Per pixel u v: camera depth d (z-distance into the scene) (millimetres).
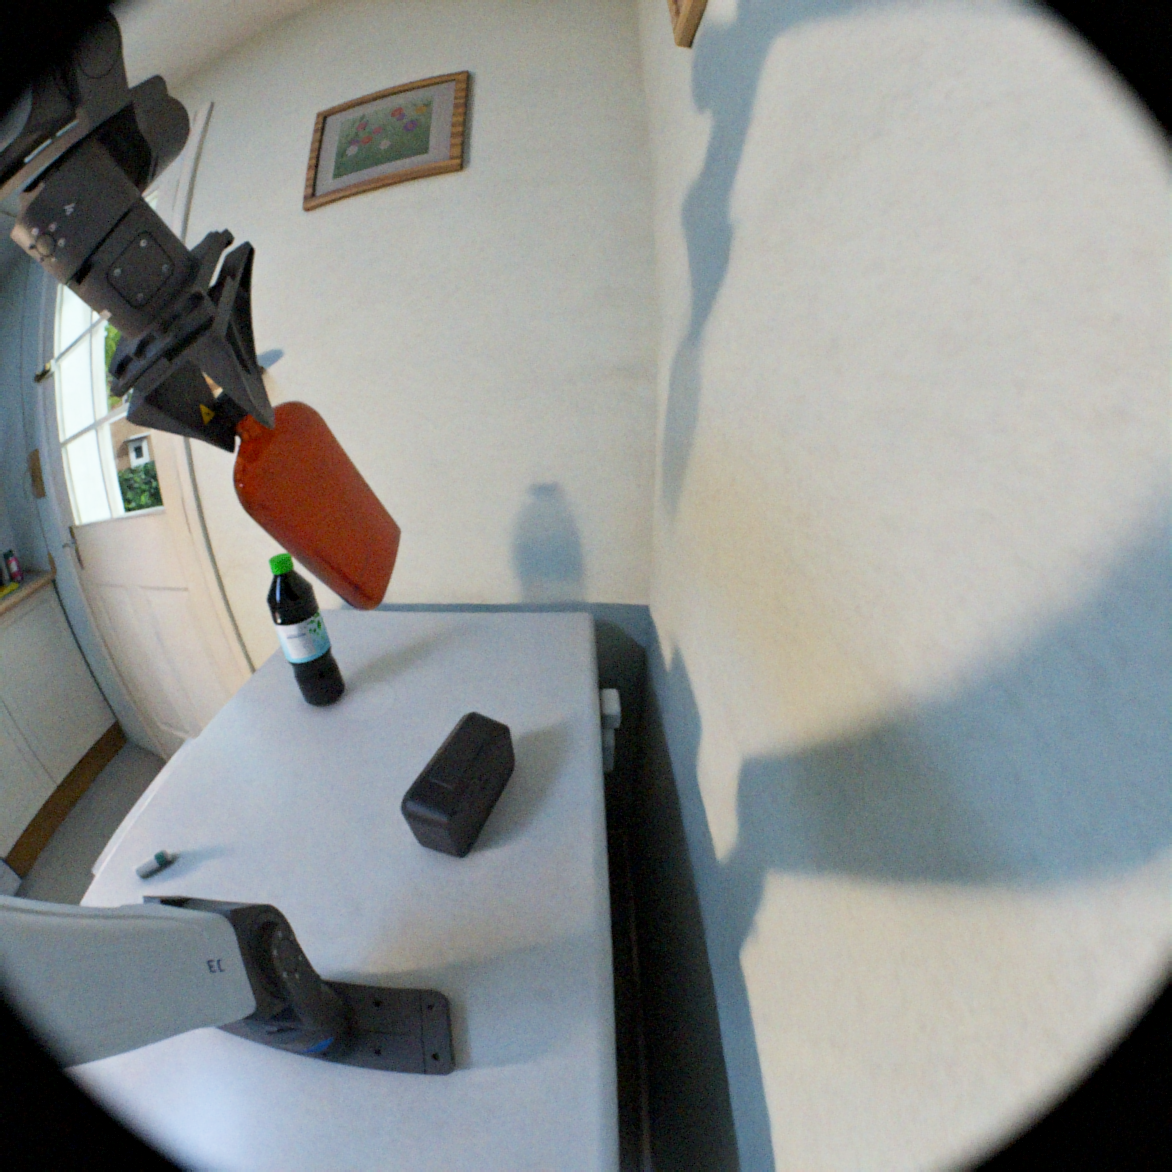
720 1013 206
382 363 587
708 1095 153
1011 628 72
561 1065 130
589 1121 87
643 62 354
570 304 558
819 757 174
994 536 80
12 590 544
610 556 715
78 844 499
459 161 442
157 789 272
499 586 738
